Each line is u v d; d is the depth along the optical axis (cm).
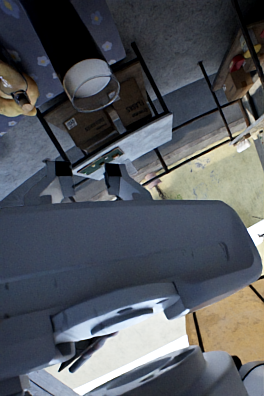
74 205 8.0
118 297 5.9
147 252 8.7
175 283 8.6
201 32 108.8
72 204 8.0
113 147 116.7
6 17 16.7
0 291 5.4
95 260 7.4
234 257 11.3
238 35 89.9
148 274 8.5
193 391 5.3
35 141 130.1
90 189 377.6
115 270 7.8
